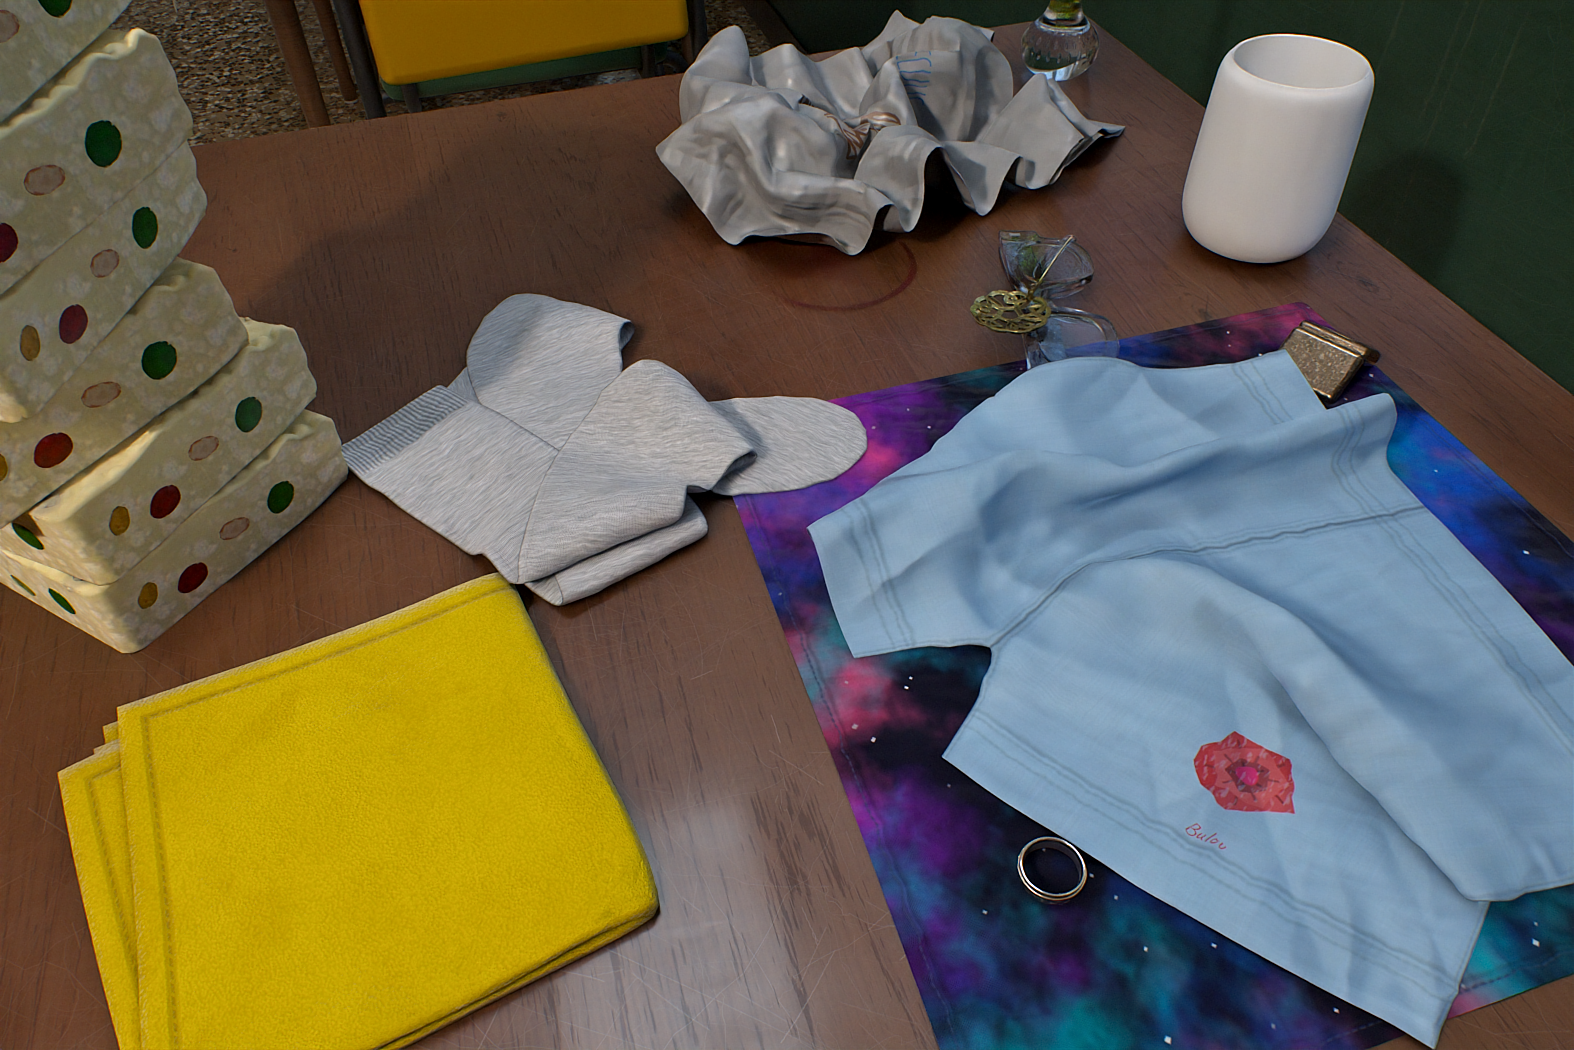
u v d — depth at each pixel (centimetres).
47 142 34.8
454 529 48.7
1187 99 76.9
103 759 40.3
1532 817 37.2
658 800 39.3
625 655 43.9
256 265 64.6
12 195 34.3
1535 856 36.4
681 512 46.8
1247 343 57.1
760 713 41.8
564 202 68.9
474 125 76.5
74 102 35.3
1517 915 35.6
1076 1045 33.1
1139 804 38.5
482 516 49.2
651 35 111.4
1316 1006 33.8
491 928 35.3
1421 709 39.5
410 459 51.8
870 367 56.5
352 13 103.6
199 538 45.2
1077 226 65.6
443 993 33.8
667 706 42.2
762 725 41.5
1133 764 39.6
